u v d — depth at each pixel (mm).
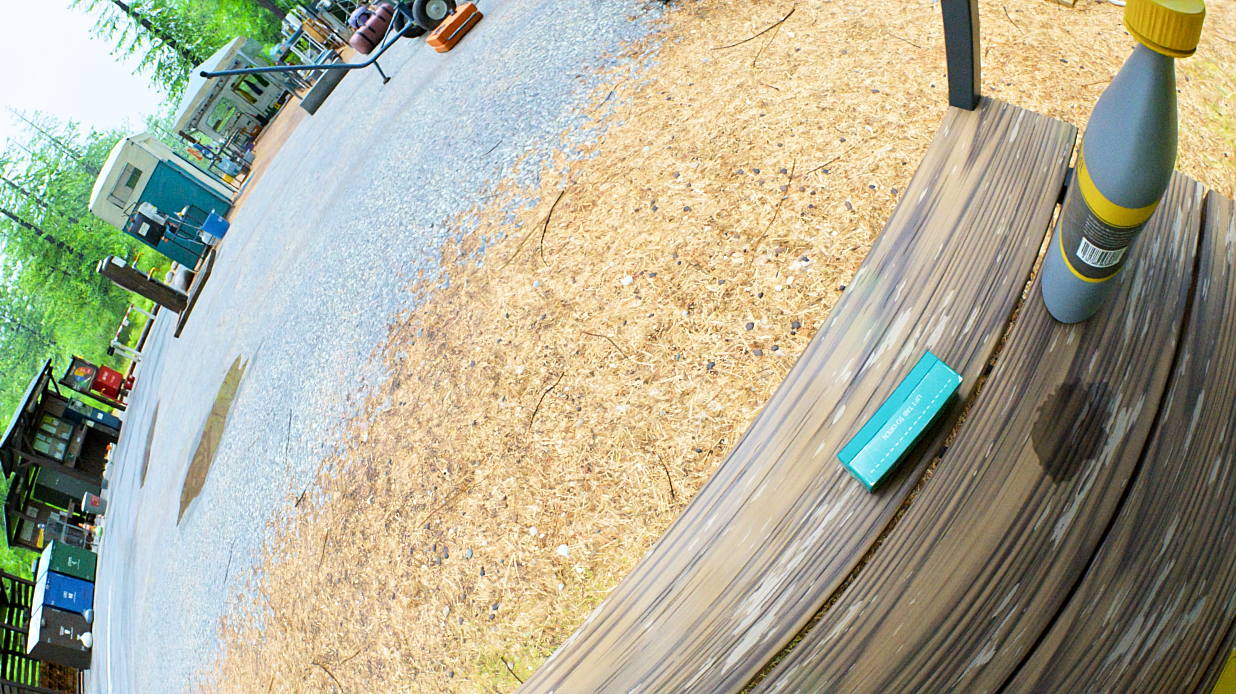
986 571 195
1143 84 89
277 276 1955
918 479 240
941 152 303
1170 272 169
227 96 10958
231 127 11534
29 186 14238
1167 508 137
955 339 256
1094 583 153
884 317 289
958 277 267
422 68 2070
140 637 1754
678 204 712
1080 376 198
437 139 1419
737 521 293
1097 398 187
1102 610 143
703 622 275
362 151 1956
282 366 1421
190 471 1813
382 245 1285
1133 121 100
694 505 314
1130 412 170
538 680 315
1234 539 98
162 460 2468
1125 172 113
